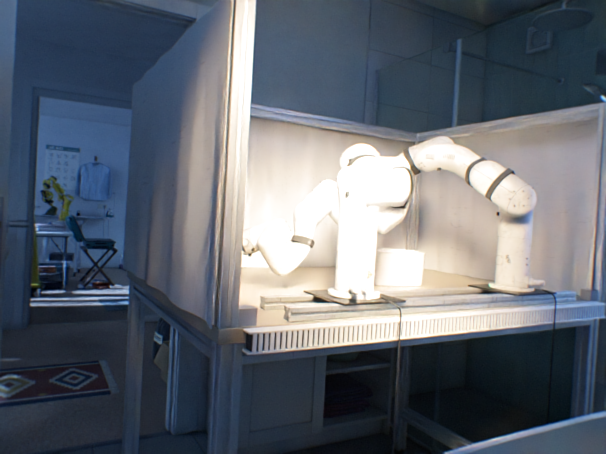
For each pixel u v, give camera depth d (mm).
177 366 2414
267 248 1326
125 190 8558
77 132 8152
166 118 1305
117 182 8489
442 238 2226
